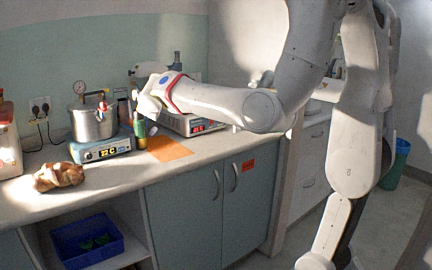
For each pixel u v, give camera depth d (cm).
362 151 59.5
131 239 110.6
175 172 96.2
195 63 162.0
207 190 113.0
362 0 48.2
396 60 70.5
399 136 263.2
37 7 90.4
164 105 76.5
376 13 54.8
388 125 66.0
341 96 62.4
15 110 97.6
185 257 116.0
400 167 223.4
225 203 123.6
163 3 135.5
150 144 116.7
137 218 102.6
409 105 246.0
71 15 104.2
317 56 43.9
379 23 56.5
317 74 45.5
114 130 104.4
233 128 131.8
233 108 54.3
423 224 84.6
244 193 131.2
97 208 130.0
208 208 116.7
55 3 96.1
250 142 121.6
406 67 238.2
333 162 67.1
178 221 106.7
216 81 166.6
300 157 158.7
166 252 106.9
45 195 72.9
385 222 188.7
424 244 83.3
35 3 88.8
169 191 99.3
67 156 101.5
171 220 104.0
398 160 220.8
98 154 97.4
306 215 207.6
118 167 95.3
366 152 58.7
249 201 136.2
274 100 48.1
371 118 56.0
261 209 146.6
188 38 153.2
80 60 114.9
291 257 163.7
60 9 99.1
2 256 56.5
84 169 92.0
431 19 195.9
